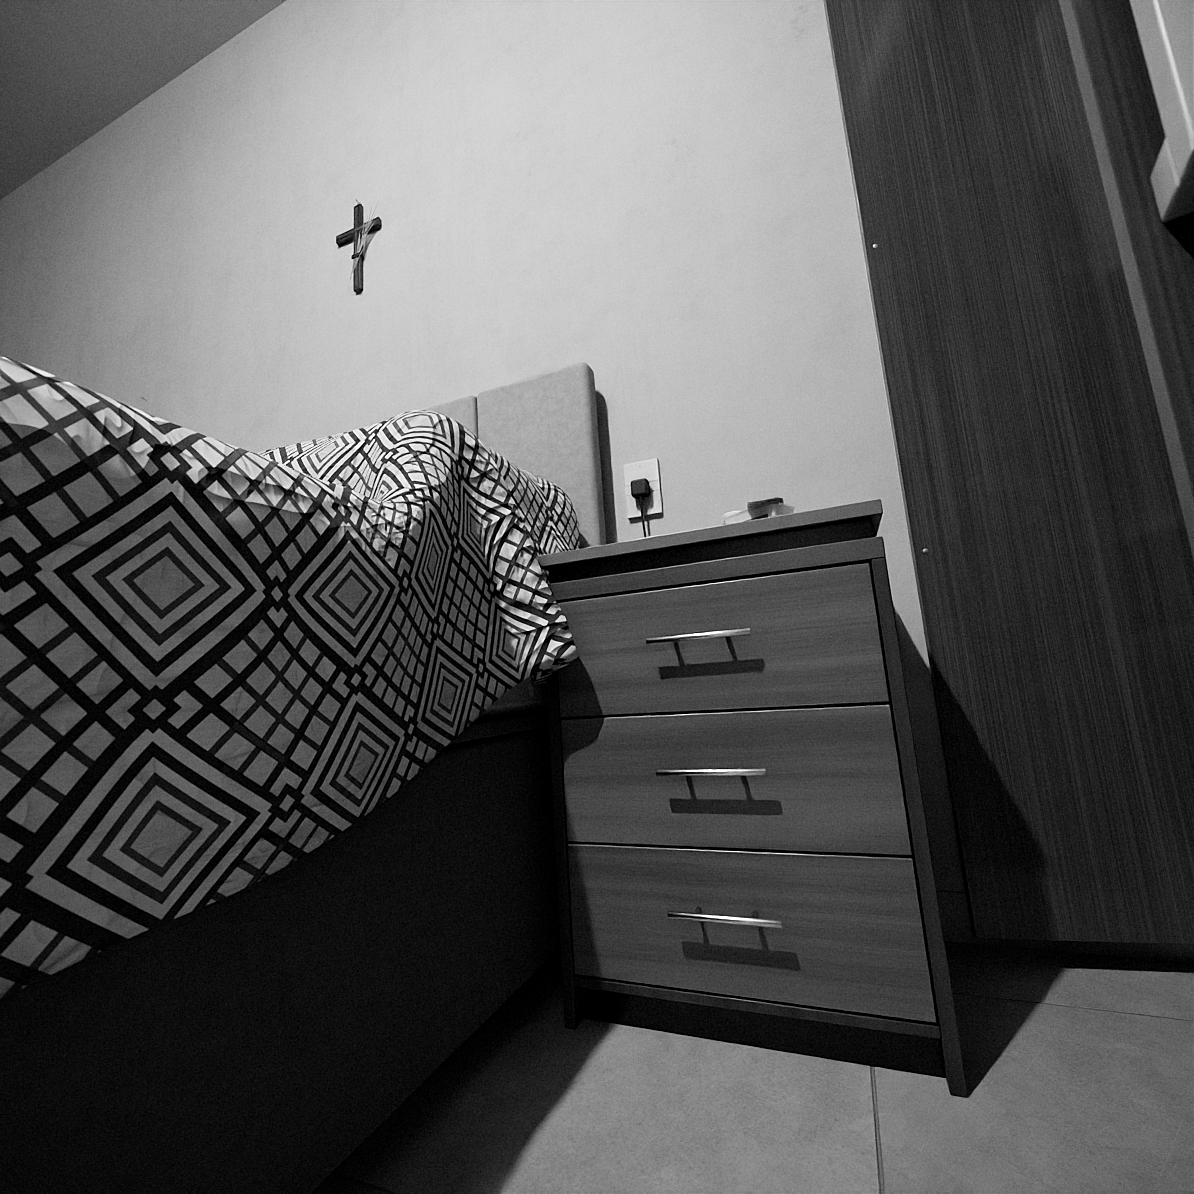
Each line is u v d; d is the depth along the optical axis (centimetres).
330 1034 48.0
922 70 102.9
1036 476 89.3
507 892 74.0
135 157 221.5
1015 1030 68.7
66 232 235.2
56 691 32.3
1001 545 89.1
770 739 70.0
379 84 172.1
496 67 154.7
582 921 76.2
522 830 79.1
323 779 46.0
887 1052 63.7
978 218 96.9
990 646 87.5
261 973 43.3
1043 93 97.3
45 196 246.3
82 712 33.4
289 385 170.8
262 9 198.1
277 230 182.2
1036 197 95.2
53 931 30.2
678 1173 51.9
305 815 44.4
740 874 69.4
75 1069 32.8
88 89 219.5
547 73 147.6
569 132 142.5
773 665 71.0
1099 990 75.7
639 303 128.9
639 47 137.6
